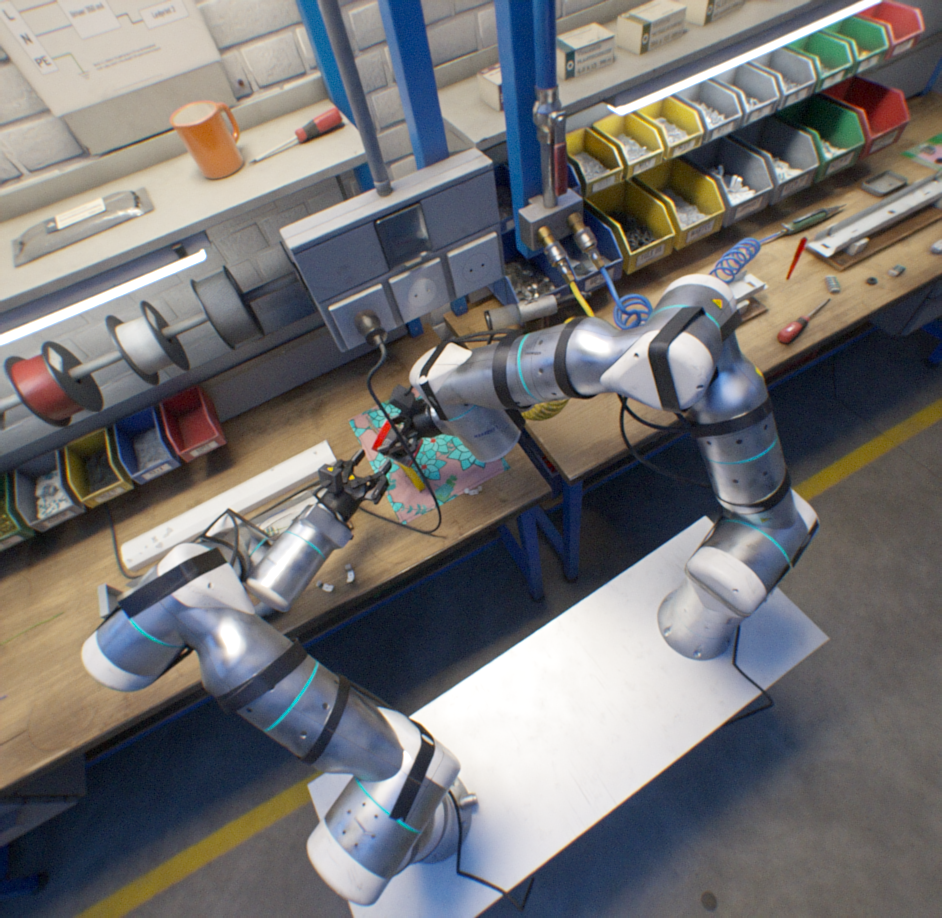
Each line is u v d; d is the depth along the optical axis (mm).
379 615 2073
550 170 770
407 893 956
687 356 583
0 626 1257
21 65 847
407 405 1062
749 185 1570
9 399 1037
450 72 1144
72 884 1717
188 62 935
